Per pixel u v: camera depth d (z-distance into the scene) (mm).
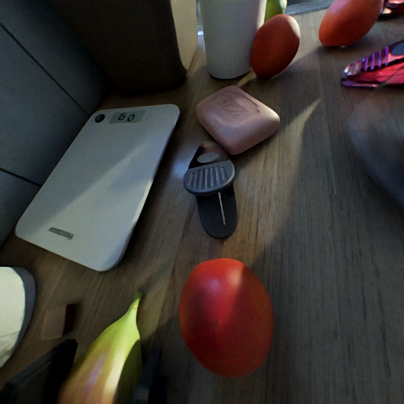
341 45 187
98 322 126
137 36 187
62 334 120
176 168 177
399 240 100
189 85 245
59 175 199
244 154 161
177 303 118
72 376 79
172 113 195
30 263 171
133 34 186
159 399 71
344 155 134
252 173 149
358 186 121
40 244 156
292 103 175
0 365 127
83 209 162
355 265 101
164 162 185
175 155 186
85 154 205
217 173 99
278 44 162
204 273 84
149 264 136
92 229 147
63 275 154
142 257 141
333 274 102
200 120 178
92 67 271
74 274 151
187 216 147
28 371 69
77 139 227
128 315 111
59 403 71
